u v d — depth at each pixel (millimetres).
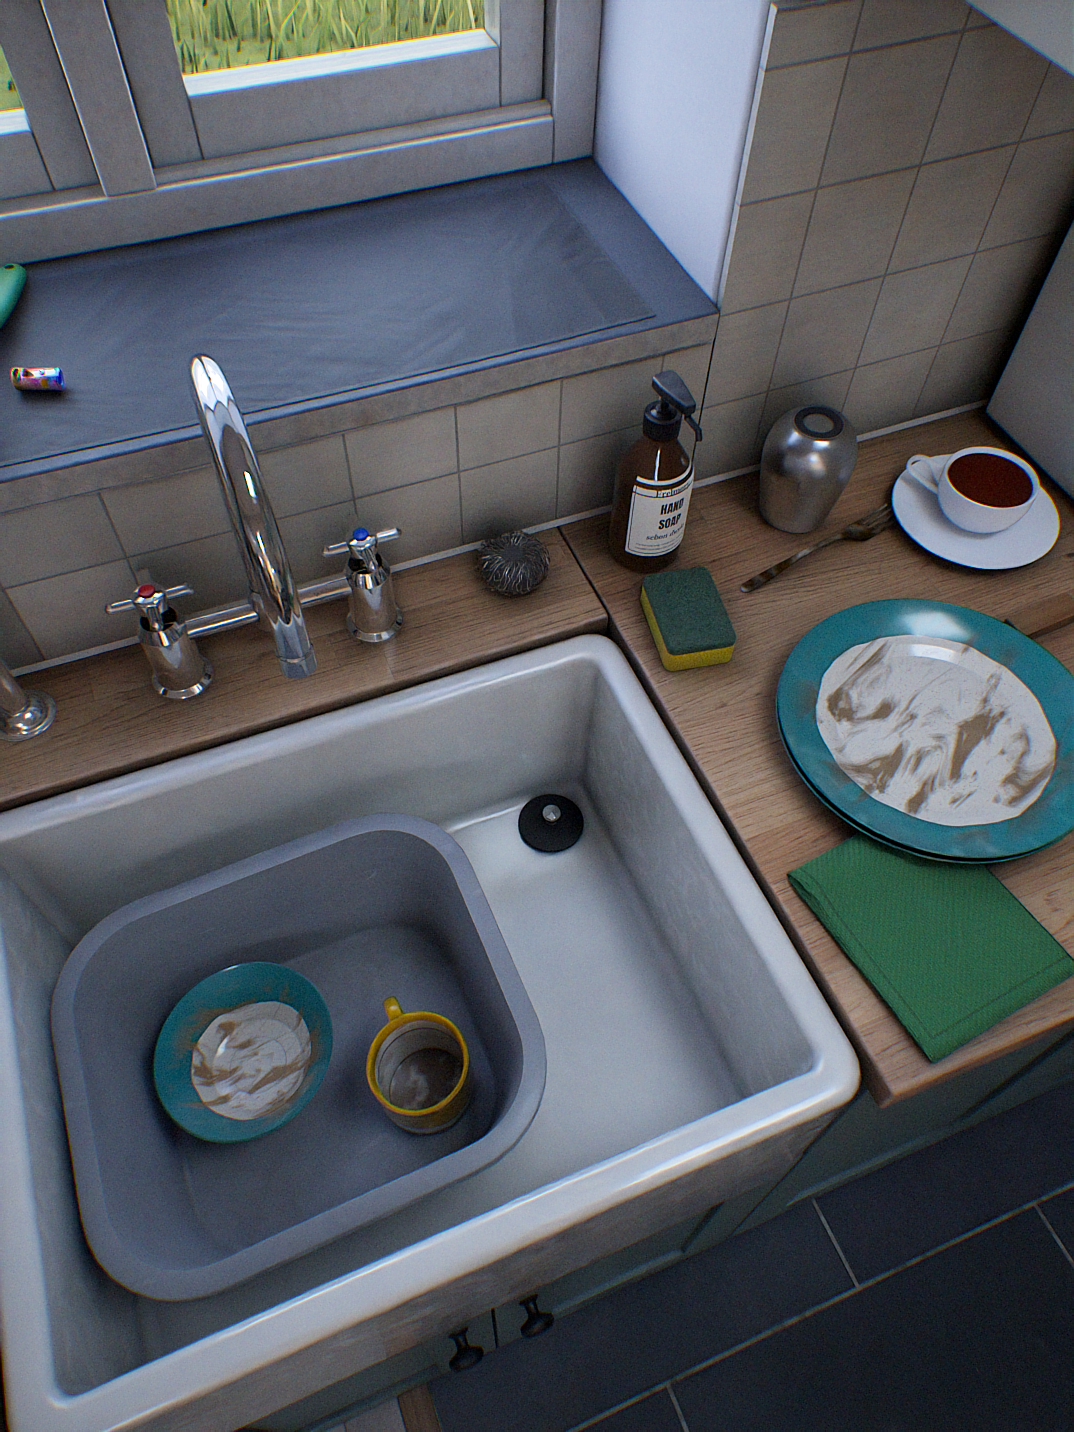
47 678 950
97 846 921
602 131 1045
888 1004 784
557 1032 999
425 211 1015
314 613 999
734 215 874
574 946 1048
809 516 1043
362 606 944
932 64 832
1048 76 884
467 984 978
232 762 912
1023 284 1067
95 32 840
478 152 1030
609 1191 718
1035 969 796
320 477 911
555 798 1136
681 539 1024
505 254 976
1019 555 1037
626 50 955
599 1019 1006
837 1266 1508
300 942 1011
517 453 978
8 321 904
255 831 996
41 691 940
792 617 1006
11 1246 694
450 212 1015
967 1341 1460
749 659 975
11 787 884
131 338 894
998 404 1140
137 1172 840
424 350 892
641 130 972
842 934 809
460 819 1121
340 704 951
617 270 964
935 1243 1528
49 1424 641
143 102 911
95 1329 749
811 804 887
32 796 888
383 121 997
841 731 911
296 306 925
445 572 1032
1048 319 1045
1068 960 803
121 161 917
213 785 918
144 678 952
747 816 879
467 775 1064
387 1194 769
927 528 1061
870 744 904
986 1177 1580
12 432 823
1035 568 1047
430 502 983
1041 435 1097
